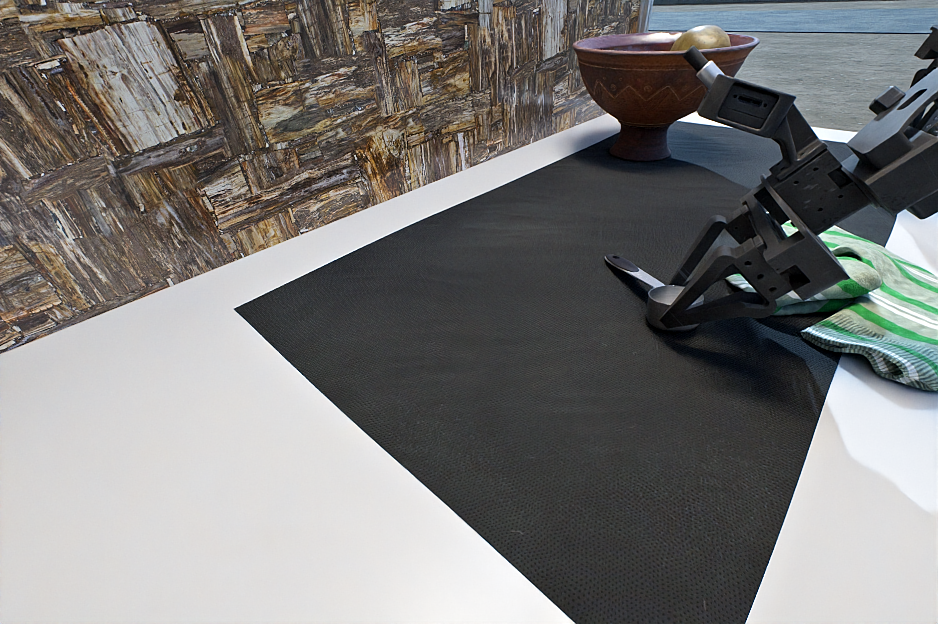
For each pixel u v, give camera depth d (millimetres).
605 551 227
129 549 240
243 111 450
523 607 209
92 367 365
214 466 281
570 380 326
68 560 237
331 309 414
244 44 428
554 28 745
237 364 359
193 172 439
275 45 448
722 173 649
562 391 317
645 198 589
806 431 280
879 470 257
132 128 391
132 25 365
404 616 208
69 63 347
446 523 244
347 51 504
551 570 221
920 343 323
